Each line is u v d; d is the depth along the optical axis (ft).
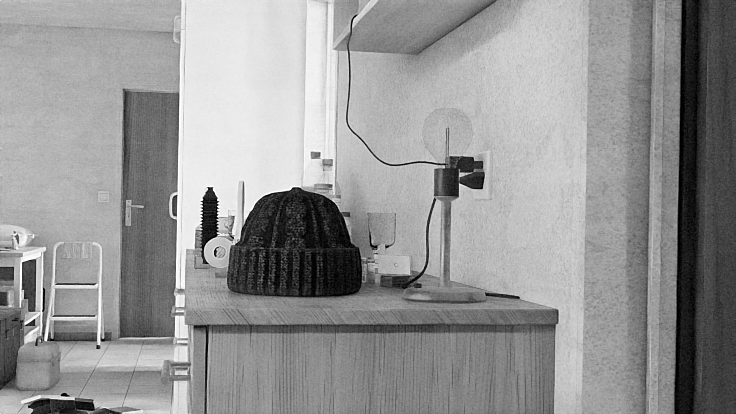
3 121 24.466
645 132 4.245
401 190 7.885
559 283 4.516
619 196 4.223
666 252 4.263
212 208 7.726
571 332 4.314
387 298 4.898
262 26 14.435
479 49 5.837
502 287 5.327
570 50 4.440
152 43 25.136
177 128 25.573
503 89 5.376
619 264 4.222
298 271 4.870
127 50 25.021
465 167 5.589
